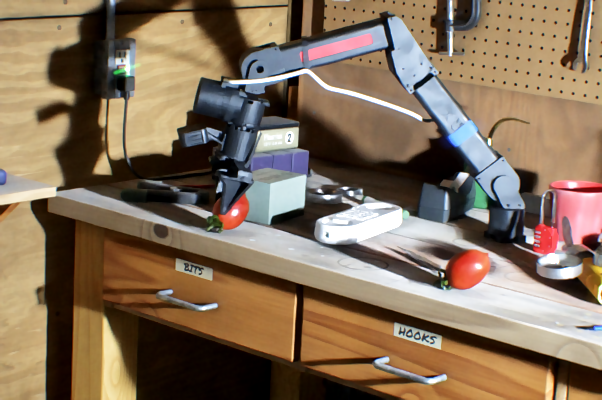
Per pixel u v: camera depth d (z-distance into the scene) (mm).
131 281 2799
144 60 3090
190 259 2690
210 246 2624
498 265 2537
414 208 2926
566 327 2208
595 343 2145
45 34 2892
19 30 2845
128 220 2754
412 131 3176
